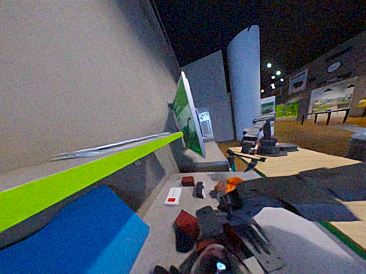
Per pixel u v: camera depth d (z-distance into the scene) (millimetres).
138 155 120
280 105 6946
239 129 3479
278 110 7100
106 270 180
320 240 198
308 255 182
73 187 59
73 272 151
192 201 369
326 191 106
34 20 195
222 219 171
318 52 4043
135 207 321
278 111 7126
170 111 972
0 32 155
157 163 514
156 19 1354
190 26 1985
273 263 127
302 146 2009
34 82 176
